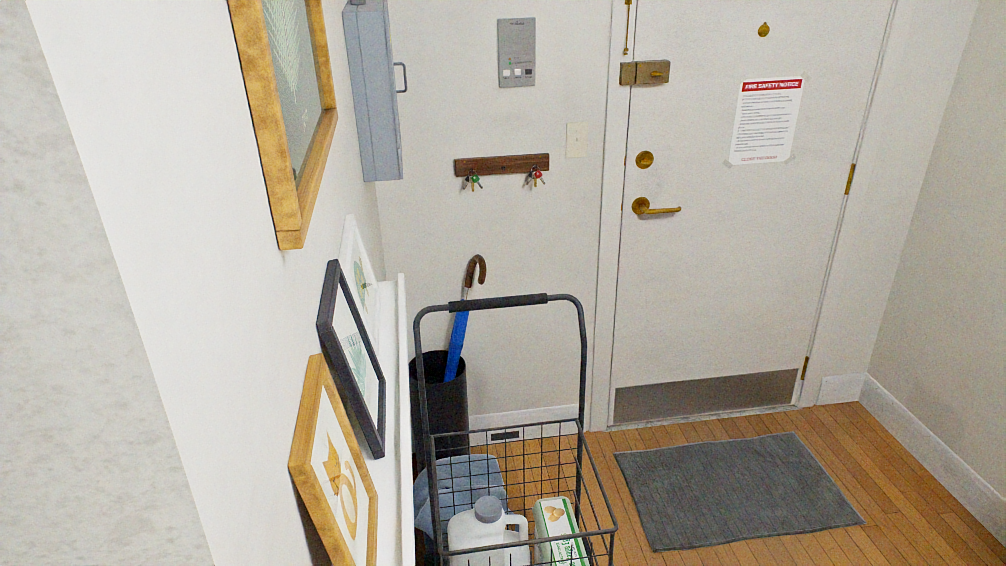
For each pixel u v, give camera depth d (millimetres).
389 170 1602
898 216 2438
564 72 2002
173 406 313
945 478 2398
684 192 2254
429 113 1995
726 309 2512
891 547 2182
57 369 286
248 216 481
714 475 2457
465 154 2071
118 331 282
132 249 284
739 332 2574
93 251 265
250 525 421
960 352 2288
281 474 513
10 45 228
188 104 373
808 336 2637
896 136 2283
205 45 417
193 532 339
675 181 2230
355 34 1451
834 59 2120
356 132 1526
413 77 1940
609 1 1929
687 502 2345
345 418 700
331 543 578
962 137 2205
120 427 304
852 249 2458
